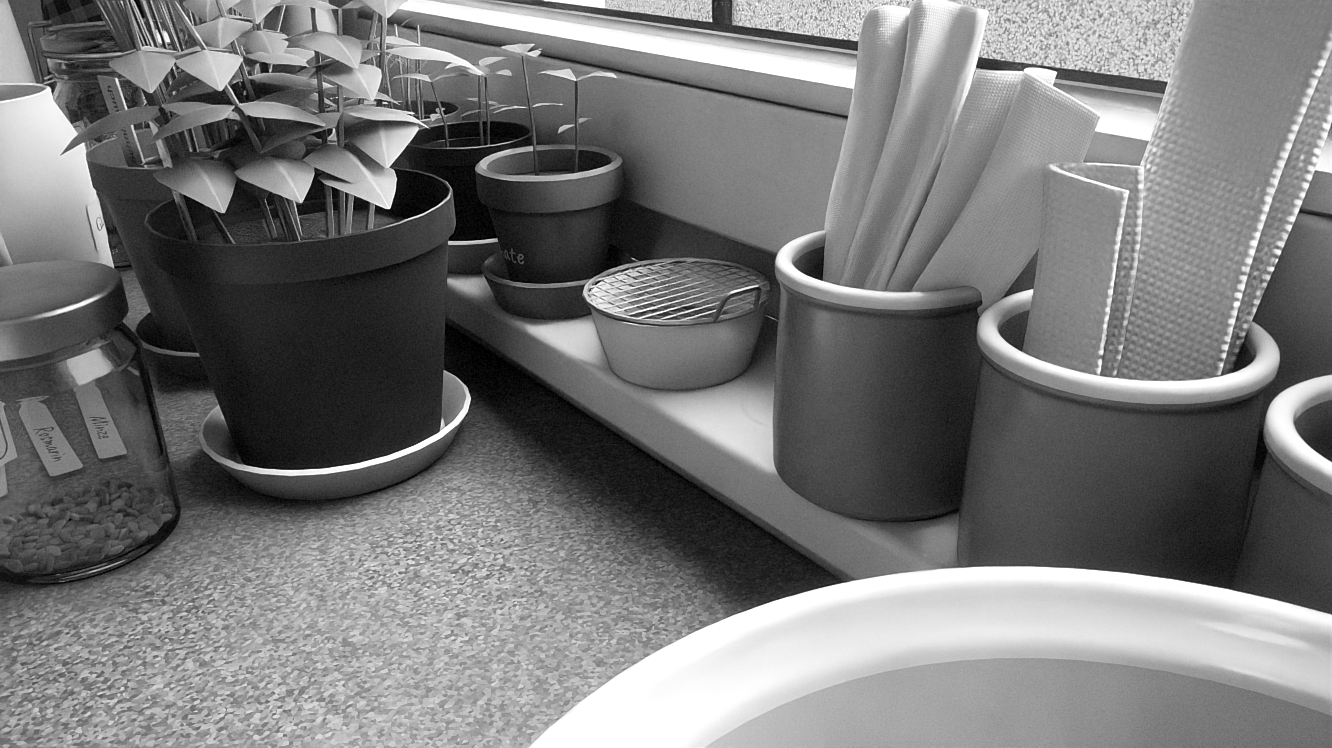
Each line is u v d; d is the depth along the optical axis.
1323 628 0.204
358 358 0.437
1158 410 0.257
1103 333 0.284
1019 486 0.283
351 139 0.425
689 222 0.508
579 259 0.513
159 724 0.339
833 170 0.421
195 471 0.486
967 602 0.219
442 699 0.346
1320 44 0.265
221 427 0.493
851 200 0.357
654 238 0.571
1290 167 0.279
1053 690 0.214
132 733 0.336
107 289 0.395
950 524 0.347
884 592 0.218
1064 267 0.291
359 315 0.428
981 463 0.296
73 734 0.336
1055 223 0.292
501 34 0.612
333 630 0.379
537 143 0.605
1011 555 0.290
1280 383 0.301
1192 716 0.208
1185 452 0.263
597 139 0.553
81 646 0.375
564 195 0.490
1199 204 0.288
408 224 0.426
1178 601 0.214
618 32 0.539
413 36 0.700
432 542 0.428
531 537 0.429
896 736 0.212
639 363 0.438
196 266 0.410
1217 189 0.284
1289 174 0.279
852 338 0.325
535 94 0.592
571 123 0.570
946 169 0.313
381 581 0.405
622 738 0.188
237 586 0.405
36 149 0.576
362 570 0.412
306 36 0.436
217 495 0.466
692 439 0.416
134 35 0.390
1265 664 0.205
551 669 0.357
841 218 0.359
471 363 0.586
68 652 0.373
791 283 0.334
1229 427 0.264
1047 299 0.296
